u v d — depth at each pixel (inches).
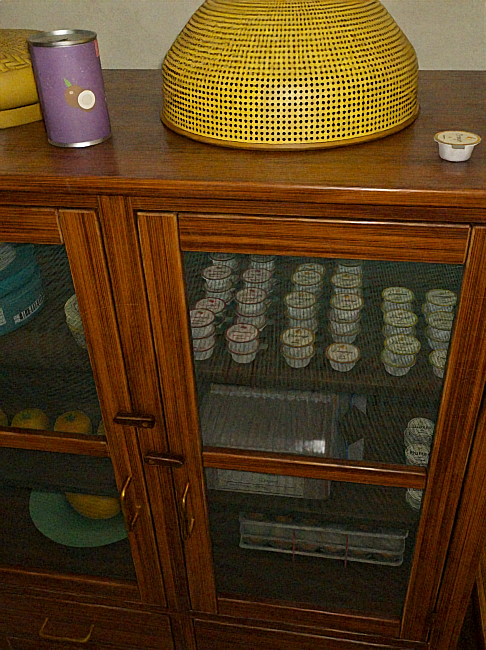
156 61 42.44
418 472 32.95
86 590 44.19
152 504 37.75
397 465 33.38
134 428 34.40
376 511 35.63
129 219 27.27
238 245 27.11
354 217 25.60
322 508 37.64
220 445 36.30
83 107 27.73
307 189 24.25
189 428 33.65
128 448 35.30
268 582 41.01
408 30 38.94
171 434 34.13
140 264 28.49
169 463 34.65
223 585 42.02
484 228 24.87
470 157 25.90
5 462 41.57
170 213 26.83
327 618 41.32
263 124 26.89
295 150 27.19
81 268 29.06
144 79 38.51
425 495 33.58
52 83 27.04
